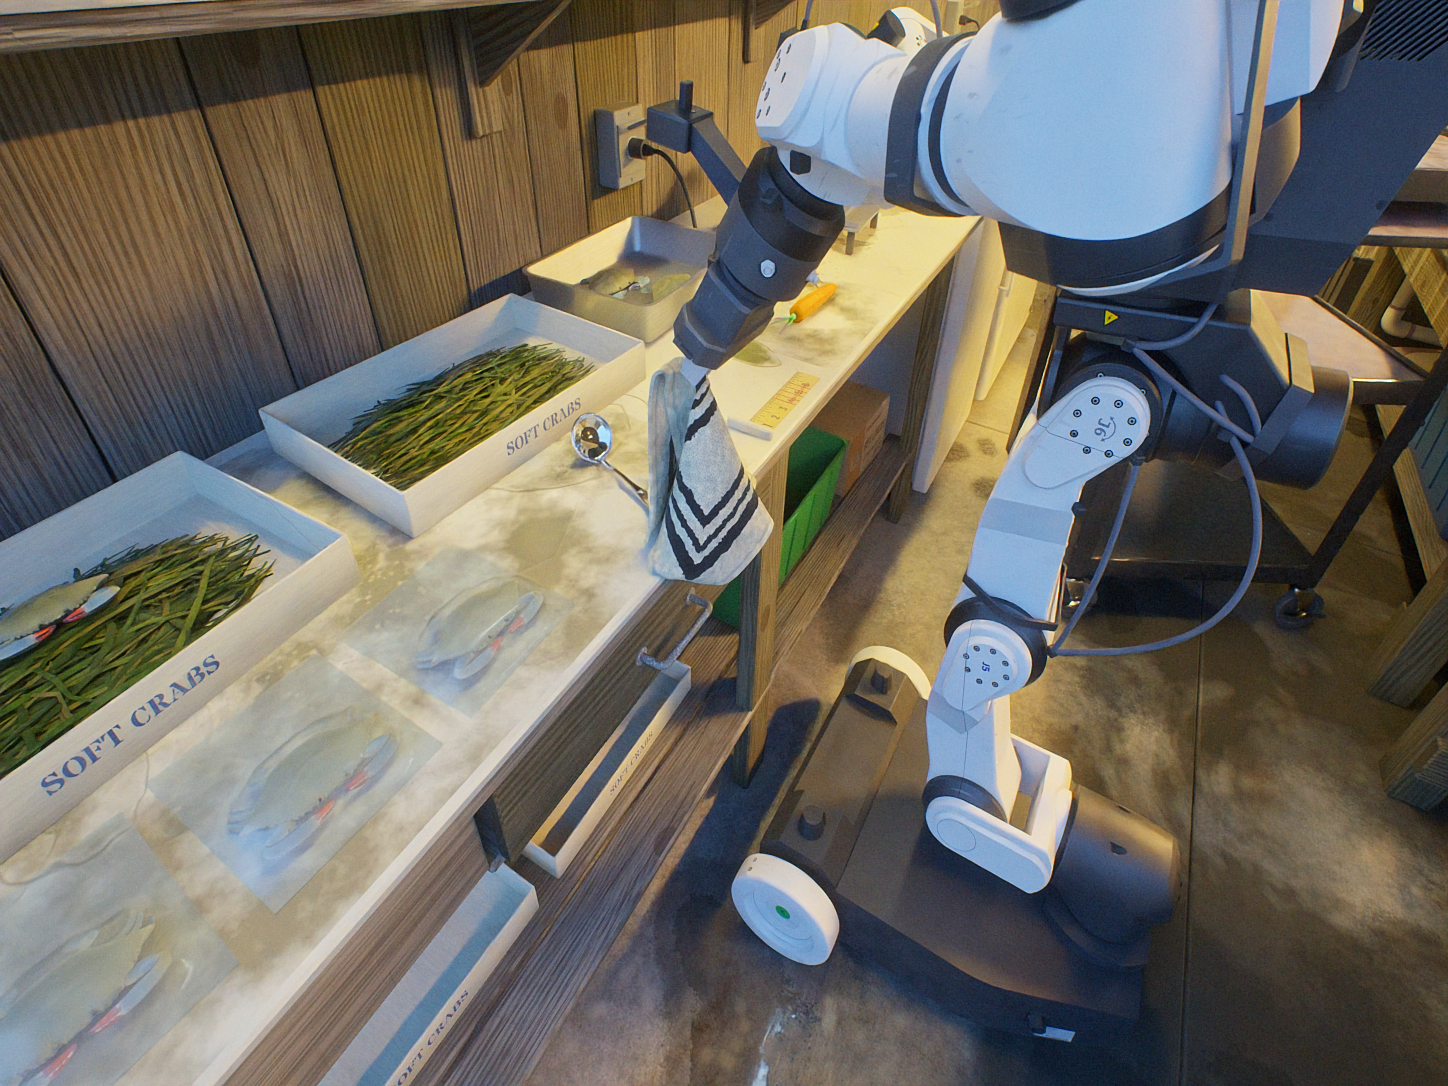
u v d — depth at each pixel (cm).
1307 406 69.8
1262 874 144.5
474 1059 97.1
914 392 199.7
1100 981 112.9
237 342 90.1
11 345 71.4
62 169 71.0
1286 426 69.0
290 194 90.5
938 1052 120.4
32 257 70.9
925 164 34.7
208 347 87.3
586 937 109.0
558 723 72.5
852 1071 118.1
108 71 71.9
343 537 69.9
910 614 195.9
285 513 74.0
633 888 114.6
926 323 188.5
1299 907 139.7
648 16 139.3
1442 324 194.1
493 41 102.8
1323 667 185.7
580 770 79.8
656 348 114.2
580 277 132.0
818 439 179.5
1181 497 204.9
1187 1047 121.8
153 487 78.5
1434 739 147.4
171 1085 42.1
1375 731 171.0
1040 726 169.7
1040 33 27.2
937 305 184.8
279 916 49.1
